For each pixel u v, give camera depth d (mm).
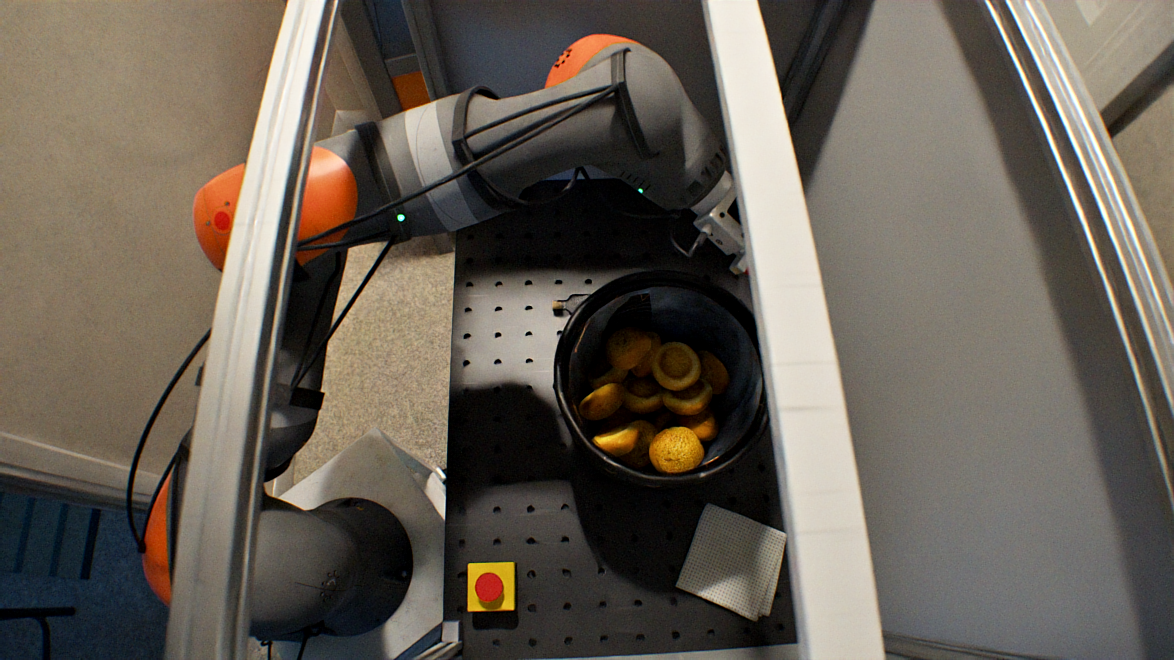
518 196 642
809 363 314
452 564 935
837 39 826
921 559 658
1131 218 372
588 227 1159
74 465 911
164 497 660
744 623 908
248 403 319
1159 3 385
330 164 573
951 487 604
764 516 968
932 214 628
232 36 1419
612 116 554
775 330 321
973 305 565
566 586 926
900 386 706
